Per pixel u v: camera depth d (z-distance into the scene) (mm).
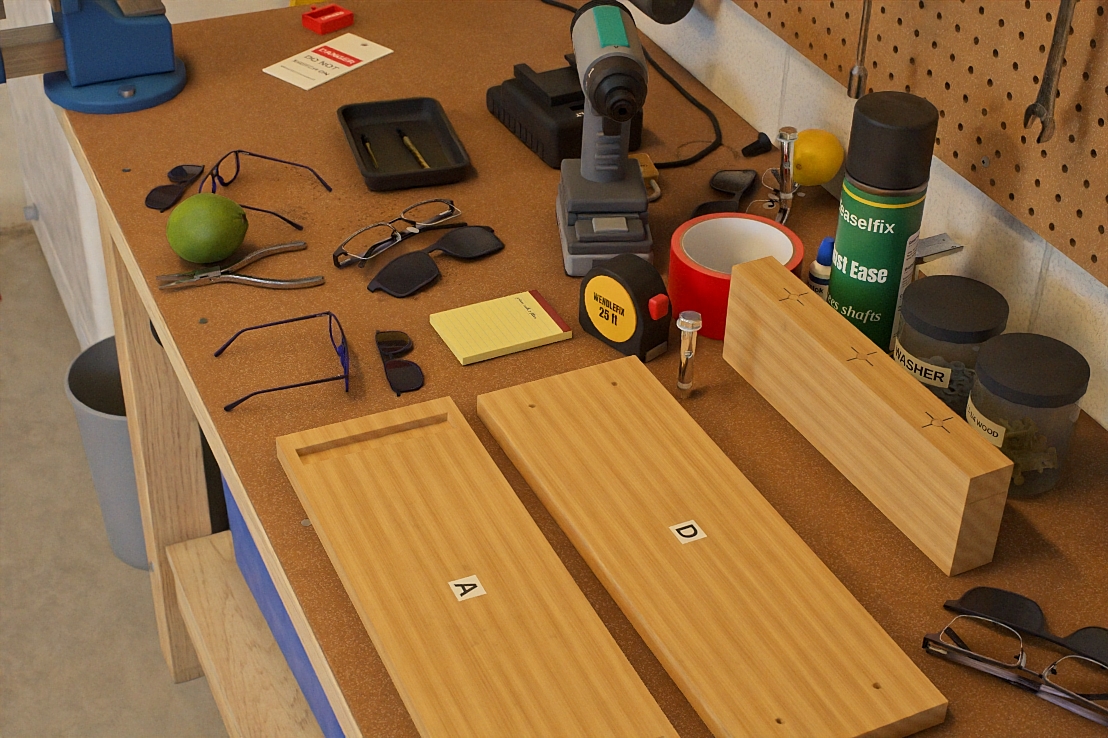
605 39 1432
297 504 1245
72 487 2663
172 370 2047
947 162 1426
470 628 1117
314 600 1162
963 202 1460
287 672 2008
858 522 1245
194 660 2315
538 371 1391
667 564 1173
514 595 1144
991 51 1340
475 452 1270
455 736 1040
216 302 1462
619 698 1069
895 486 1231
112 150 1680
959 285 1330
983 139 1374
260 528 1235
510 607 1134
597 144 1493
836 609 1141
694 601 1144
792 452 1311
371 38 1911
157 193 1604
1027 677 1120
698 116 1774
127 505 2428
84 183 2465
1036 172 1322
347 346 1361
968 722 1086
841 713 1064
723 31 1779
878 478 1248
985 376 1236
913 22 1426
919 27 1420
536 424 1300
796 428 1336
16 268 3181
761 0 1645
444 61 1867
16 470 2694
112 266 1953
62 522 2594
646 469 1259
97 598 2460
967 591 1183
